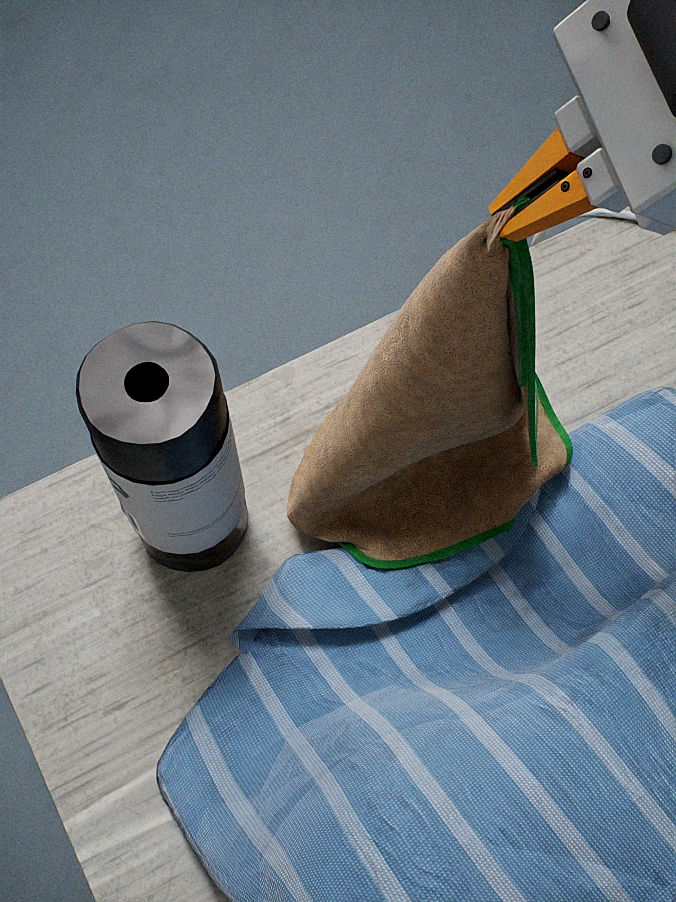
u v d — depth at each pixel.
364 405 0.540
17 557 0.624
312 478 0.583
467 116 1.833
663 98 0.367
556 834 0.478
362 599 0.597
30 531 0.629
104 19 1.903
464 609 0.607
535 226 0.423
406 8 1.913
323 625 0.587
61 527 0.630
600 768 0.488
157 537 0.566
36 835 1.431
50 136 1.818
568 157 0.411
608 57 0.381
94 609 0.613
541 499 0.629
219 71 1.865
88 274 1.726
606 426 0.633
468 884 0.471
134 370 0.482
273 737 0.573
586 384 0.662
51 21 1.902
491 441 0.633
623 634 0.517
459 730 0.511
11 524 0.631
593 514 0.620
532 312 0.466
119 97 1.846
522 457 0.618
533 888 0.472
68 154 1.805
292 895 0.492
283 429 0.652
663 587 0.532
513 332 0.491
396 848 0.479
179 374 0.478
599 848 0.476
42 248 1.742
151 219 1.762
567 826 0.479
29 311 1.703
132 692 0.597
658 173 0.368
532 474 0.606
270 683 0.591
